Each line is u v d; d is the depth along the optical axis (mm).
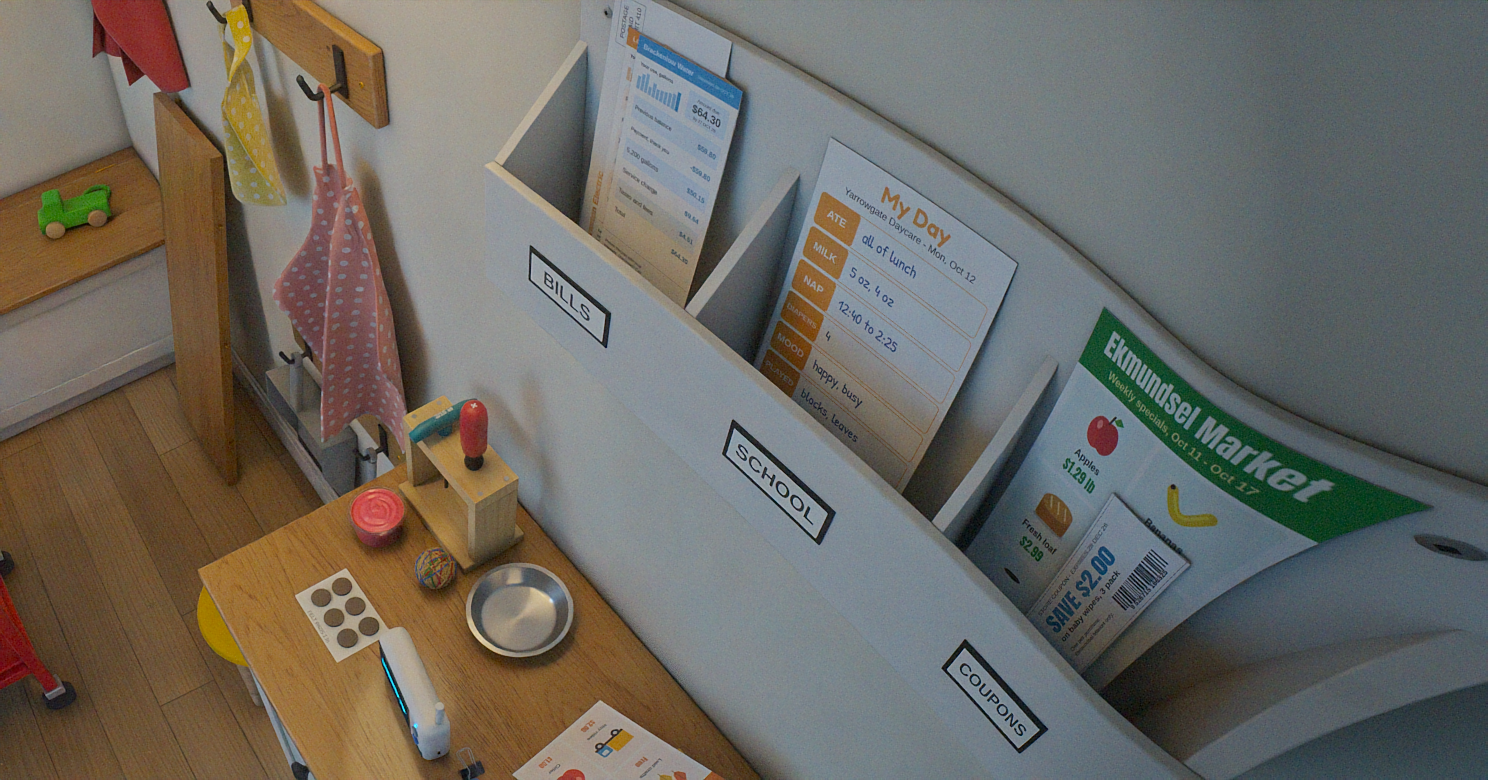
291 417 1991
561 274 677
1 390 2347
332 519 1200
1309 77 235
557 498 1075
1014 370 430
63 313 2313
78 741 1798
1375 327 244
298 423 2009
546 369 981
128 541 2175
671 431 623
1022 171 399
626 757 870
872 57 472
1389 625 267
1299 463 265
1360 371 251
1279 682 280
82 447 2416
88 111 2524
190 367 2263
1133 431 340
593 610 1043
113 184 2505
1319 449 260
